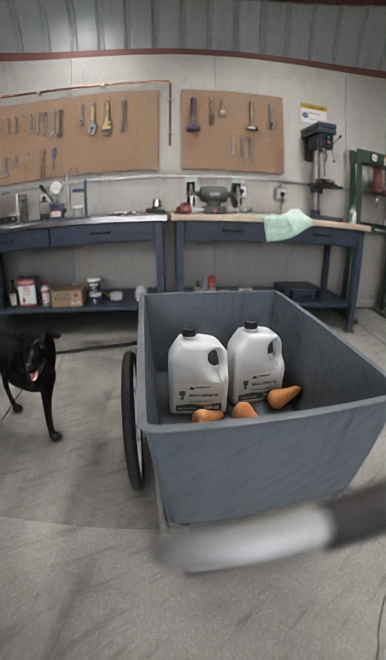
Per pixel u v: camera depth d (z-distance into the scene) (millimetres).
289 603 674
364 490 143
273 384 1108
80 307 2419
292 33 2208
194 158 2563
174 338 1307
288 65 2261
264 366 1072
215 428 514
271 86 2341
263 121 2455
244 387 1085
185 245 2869
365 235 2919
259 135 2506
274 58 2237
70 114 2311
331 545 126
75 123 2350
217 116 2425
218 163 2591
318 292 2570
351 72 2295
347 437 605
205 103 2372
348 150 2589
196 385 1015
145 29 2138
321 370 931
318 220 2187
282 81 2322
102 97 2280
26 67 2121
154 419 768
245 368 1059
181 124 2459
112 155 2499
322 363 927
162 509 708
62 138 2391
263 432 552
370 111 2434
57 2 2028
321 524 130
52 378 1245
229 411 1073
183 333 993
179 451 544
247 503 658
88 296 2702
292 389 1046
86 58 2142
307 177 2688
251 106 2371
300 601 677
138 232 2170
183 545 142
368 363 711
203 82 2310
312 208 2583
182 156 2550
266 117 2441
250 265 2974
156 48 2159
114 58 2164
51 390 1279
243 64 2251
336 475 669
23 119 2273
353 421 584
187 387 1016
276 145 2546
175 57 2200
